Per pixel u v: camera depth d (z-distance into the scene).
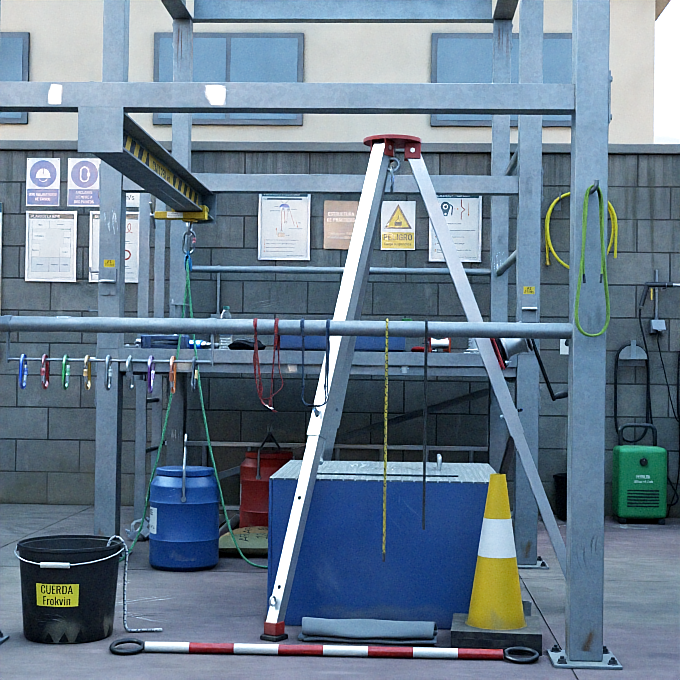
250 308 7.565
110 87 3.788
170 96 3.779
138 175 4.364
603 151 3.702
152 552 5.265
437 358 5.504
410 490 4.160
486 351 4.529
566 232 7.482
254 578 5.080
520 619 3.886
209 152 7.596
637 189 7.466
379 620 3.971
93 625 3.878
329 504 4.172
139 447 6.781
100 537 4.130
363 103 3.750
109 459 5.572
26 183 7.644
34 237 7.630
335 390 4.217
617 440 7.444
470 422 7.488
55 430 7.609
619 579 5.187
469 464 4.884
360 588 4.161
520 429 4.518
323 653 3.727
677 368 7.435
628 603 4.656
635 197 7.465
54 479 7.604
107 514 5.568
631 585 5.047
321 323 3.764
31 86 3.800
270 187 5.570
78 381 7.608
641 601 4.700
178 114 7.306
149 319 3.795
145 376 6.601
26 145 7.626
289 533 4.045
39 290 7.630
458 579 4.146
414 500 4.158
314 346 5.588
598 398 3.689
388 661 3.684
